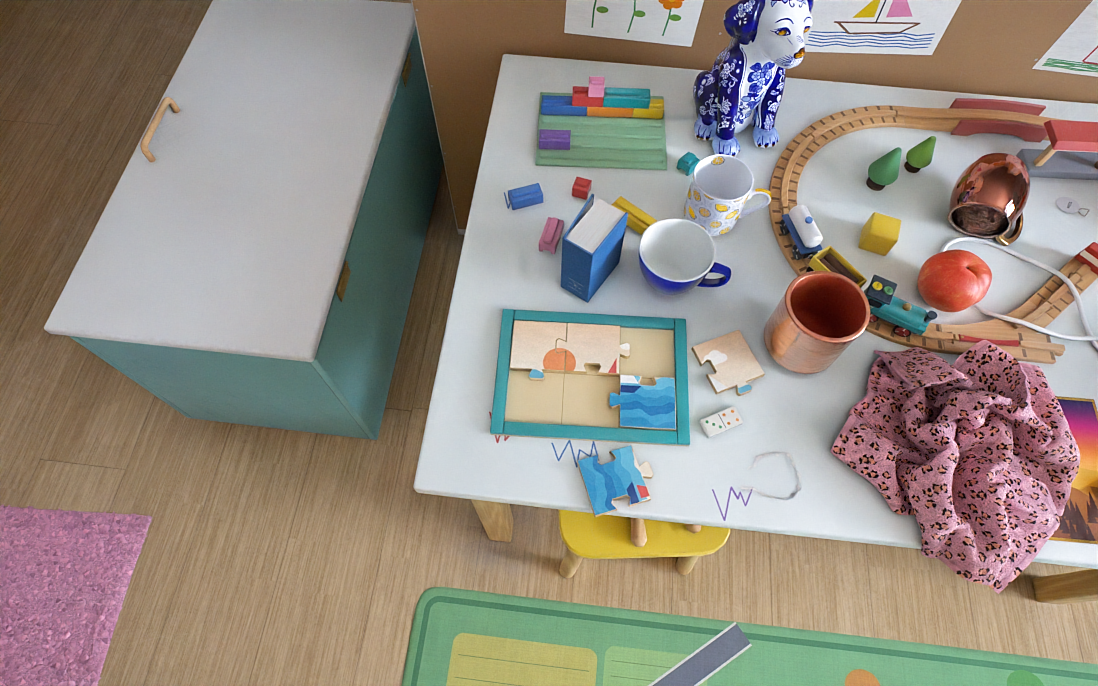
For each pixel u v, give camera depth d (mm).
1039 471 780
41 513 1332
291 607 1258
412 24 1317
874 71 1075
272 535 1318
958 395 762
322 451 1396
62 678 1198
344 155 1161
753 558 1301
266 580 1279
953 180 990
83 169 1738
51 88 1871
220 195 1121
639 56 1102
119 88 1871
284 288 1039
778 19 837
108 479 1367
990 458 764
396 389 1460
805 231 879
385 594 1269
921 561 1298
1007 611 1257
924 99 1065
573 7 1033
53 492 1354
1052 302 879
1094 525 761
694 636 1234
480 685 1196
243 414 1321
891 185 985
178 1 2039
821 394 835
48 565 1284
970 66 1045
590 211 820
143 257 1065
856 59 1058
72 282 1043
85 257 1065
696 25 1037
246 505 1344
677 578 1284
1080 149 929
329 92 1230
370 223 1193
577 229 808
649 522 1026
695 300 895
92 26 1987
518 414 818
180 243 1077
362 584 1277
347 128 1189
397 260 1388
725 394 835
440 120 1289
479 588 1275
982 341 814
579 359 843
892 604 1263
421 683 1197
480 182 985
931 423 756
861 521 764
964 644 1232
